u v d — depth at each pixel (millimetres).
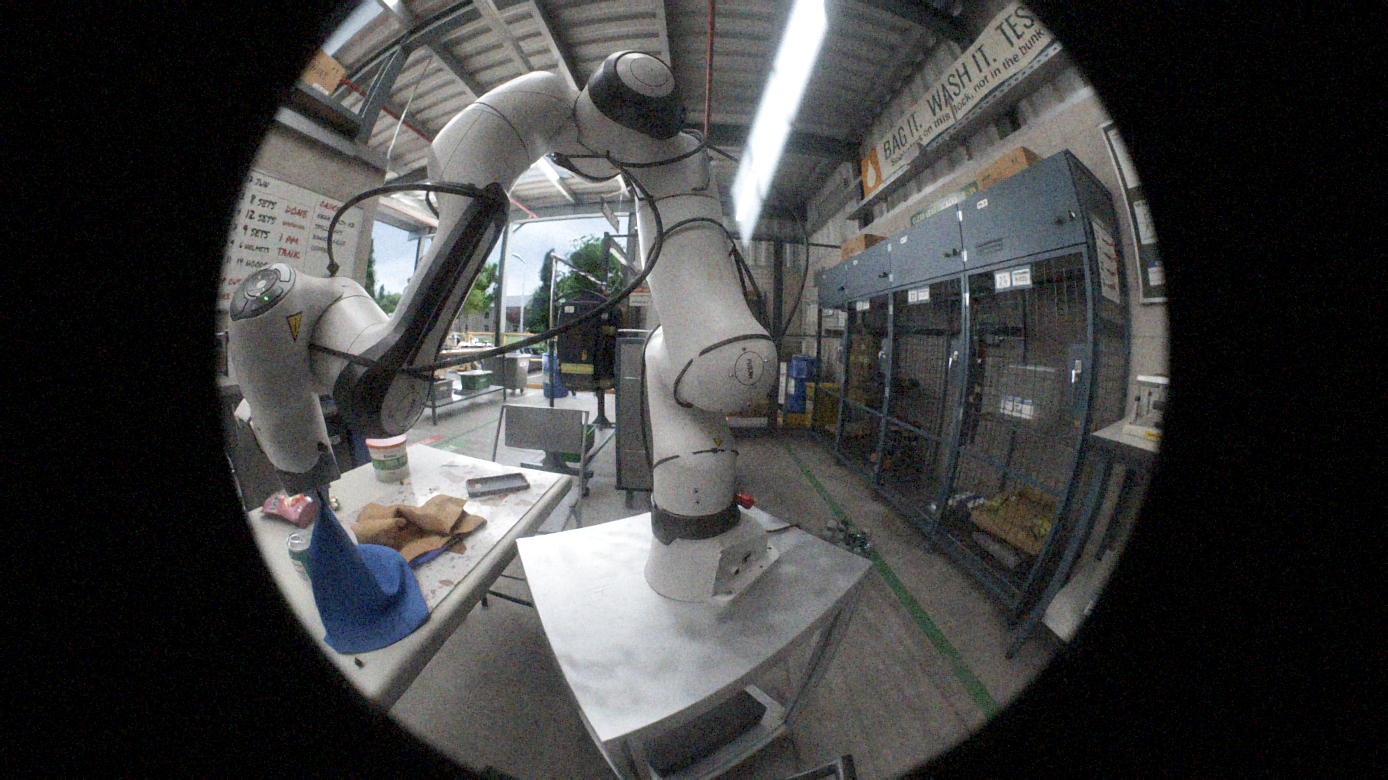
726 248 377
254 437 85
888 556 1275
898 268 1791
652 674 225
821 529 1646
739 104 3057
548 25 1640
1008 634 468
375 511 372
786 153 4117
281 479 116
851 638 796
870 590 1052
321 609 100
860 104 2661
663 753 295
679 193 341
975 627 604
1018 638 374
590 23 1772
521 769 216
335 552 167
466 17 1064
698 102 3065
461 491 585
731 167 4692
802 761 314
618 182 5259
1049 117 646
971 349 1161
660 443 390
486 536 450
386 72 1026
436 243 200
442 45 1489
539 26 1561
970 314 1156
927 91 1763
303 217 819
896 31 1479
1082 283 732
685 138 346
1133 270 390
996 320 1418
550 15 1570
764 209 5708
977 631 578
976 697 288
